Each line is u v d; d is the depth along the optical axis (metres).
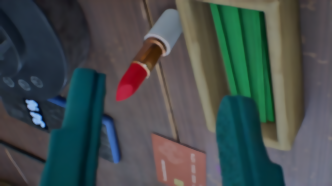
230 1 0.277
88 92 0.171
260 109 0.350
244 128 0.176
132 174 0.572
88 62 0.451
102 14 0.394
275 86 0.309
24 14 0.378
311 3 0.296
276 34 0.279
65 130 0.155
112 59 0.431
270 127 0.359
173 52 0.387
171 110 0.449
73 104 0.167
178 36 0.349
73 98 0.169
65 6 0.385
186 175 0.513
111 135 0.509
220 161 0.184
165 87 0.428
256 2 0.270
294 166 0.420
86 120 0.160
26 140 0.648
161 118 0.461
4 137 0.679
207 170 0.489
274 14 0.270
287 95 0.315
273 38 0.282
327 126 0.366
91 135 0.157
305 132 0.382
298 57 0.320
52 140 0.151
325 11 0.295
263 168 0.161
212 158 0.469
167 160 0.509
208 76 0.340
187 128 0.453
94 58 0.442
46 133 0.602
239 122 0.178
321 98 0.348
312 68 0.333
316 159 0.399
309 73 0.337
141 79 0.325
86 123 0.159
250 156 0.165
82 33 0.407
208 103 0.354
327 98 0.346
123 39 0.405
